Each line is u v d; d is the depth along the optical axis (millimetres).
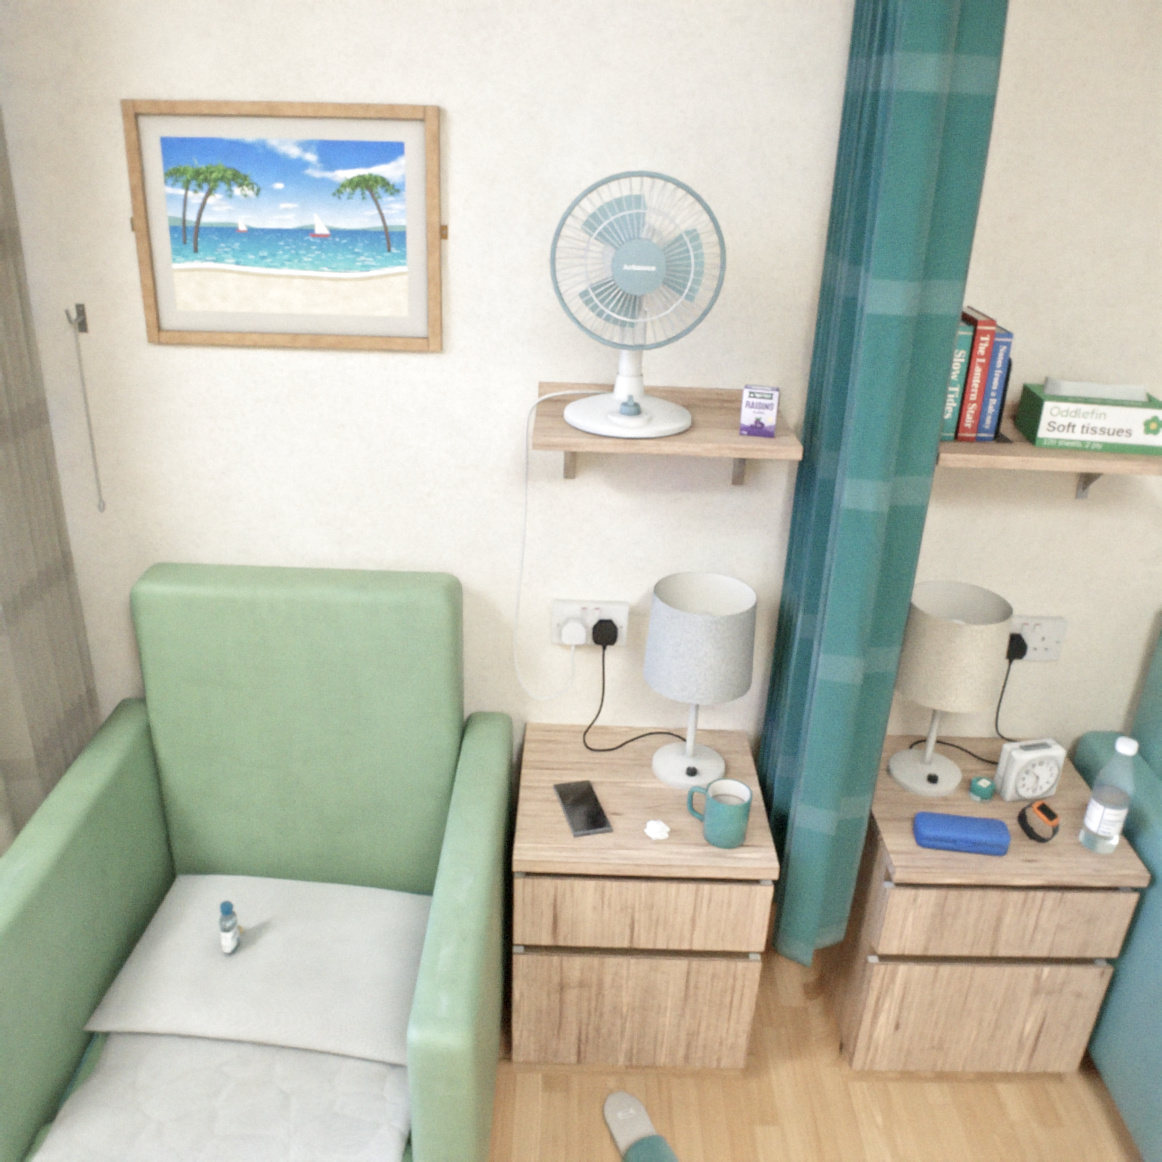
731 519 1980
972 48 1344
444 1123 1418
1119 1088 1875
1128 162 1708
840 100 1678
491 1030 1651
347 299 1810
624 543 2002
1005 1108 1989
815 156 1714
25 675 1802
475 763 1923
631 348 1661
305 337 1828
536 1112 1958
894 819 1908
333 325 1829
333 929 1914
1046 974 1889
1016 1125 1954
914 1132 1938
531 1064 2052
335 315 1822
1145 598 2038
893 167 1395
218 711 1967
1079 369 1854
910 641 1880
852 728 1713
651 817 1893
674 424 1696
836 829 1837
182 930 1898
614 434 1671
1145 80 1655
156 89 1679
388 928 1929
